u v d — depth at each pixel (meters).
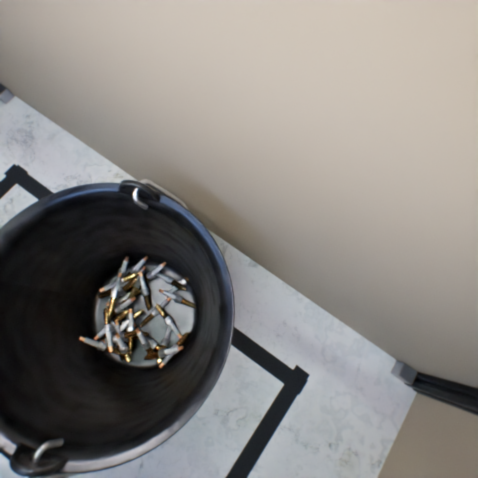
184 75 0.242
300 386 0.567
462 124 0.142
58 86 0.457
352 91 0.163
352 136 0.189
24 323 0.409
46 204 0.368
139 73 0.282
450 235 0.208
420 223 0.217
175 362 0.530
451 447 0.447
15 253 0.376
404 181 0.193
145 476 0.519
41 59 0.406
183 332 0.576
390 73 0.142
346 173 0.222
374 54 0.140
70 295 0.507
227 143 0.292
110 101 0.382
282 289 0.614
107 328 0.527
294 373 0.572
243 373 0.569
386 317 0.423
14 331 0.389
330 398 0.564
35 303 0.431
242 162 0.305
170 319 0.561
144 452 0.300
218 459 0.530
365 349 0.590
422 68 0.132
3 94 0.681
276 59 0.175
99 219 0.428
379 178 0.205
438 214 0.199
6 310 0.382
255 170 0.303
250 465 0.529
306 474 0.530
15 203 0.638
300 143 0.225
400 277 0.302
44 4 0.282
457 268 0.234
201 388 0.324
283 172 0.274
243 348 0.581
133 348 0.540
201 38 0.197
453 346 0.364
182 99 0.274
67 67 0.374
